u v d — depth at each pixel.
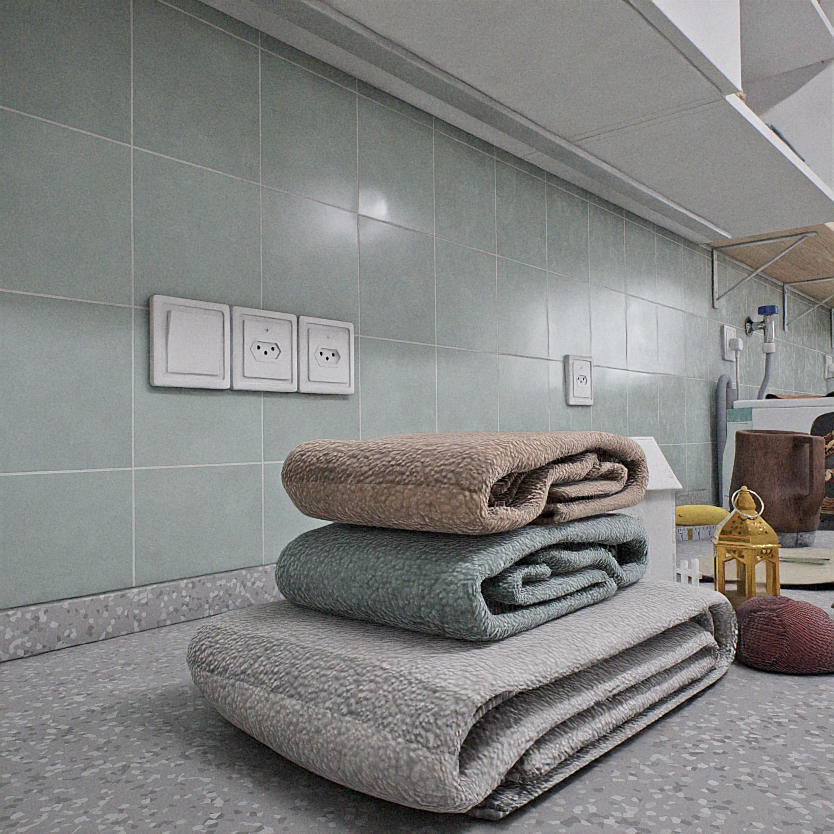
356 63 0.919
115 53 0.711
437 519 0.404
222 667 0.440
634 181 1.349
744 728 0.463
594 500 0.492
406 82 0.971
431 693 0.351
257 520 0.822
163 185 0.746
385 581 0.419
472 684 0.350
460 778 0.350
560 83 0.978
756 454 1.187
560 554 0.459
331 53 0.895
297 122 0.878
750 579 0.681
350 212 0.940
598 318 1.433
